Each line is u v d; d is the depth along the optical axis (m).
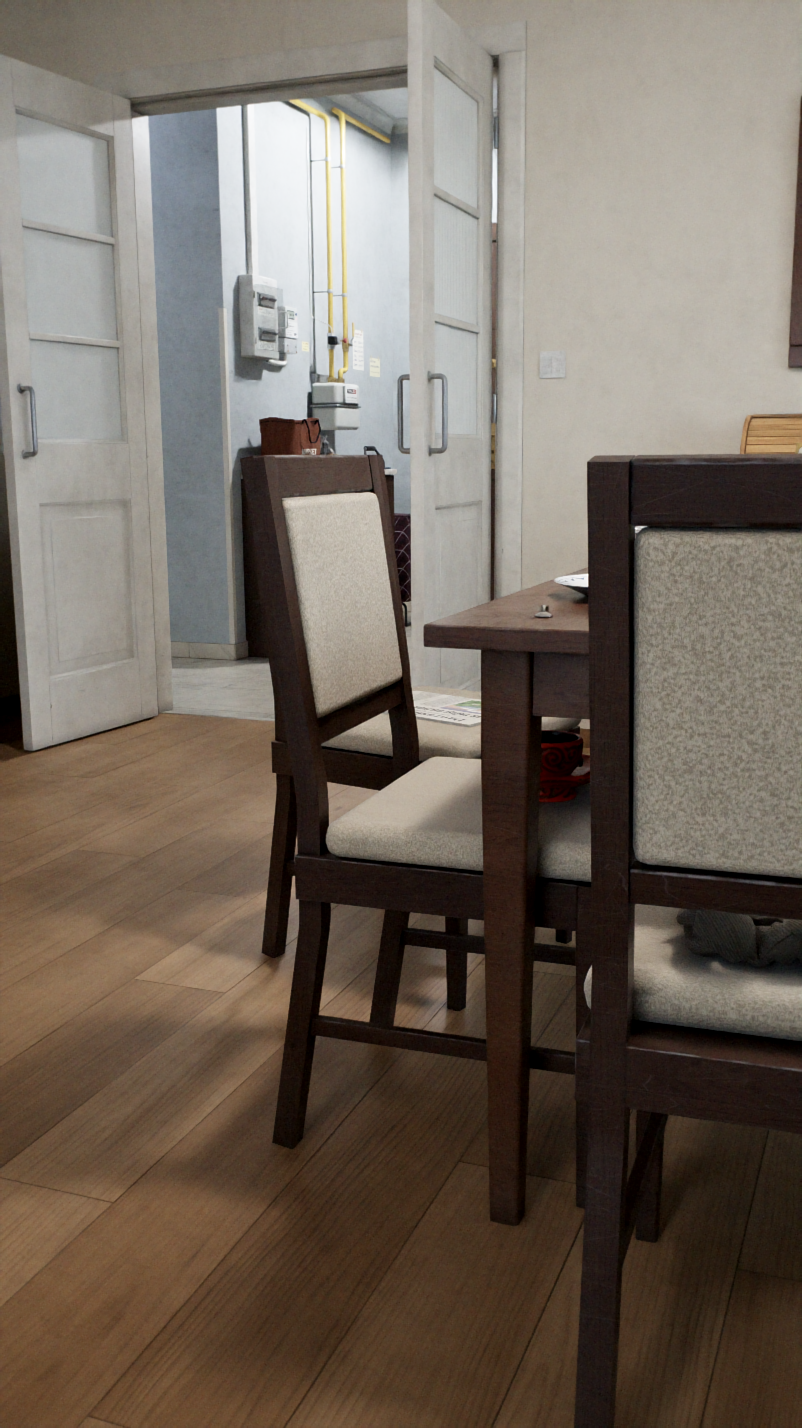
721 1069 1.155
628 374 4.077
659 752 1.091
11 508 4.176
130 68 4.472
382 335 7.648
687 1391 1.368
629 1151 1.838
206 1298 1.525
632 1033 1.205
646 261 3.995
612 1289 1.207
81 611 4.477
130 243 4.538
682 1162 1.809
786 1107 1.142
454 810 1.770
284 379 6.524
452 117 3.765
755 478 0.997
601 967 1.171
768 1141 1.862
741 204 3.871
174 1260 1.598
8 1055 2.148
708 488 1.010
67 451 4.347
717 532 1.025
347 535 1.875
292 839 2.501
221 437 6.044
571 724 2.499
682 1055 1.164
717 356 3.974
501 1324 1.476
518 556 4.296
